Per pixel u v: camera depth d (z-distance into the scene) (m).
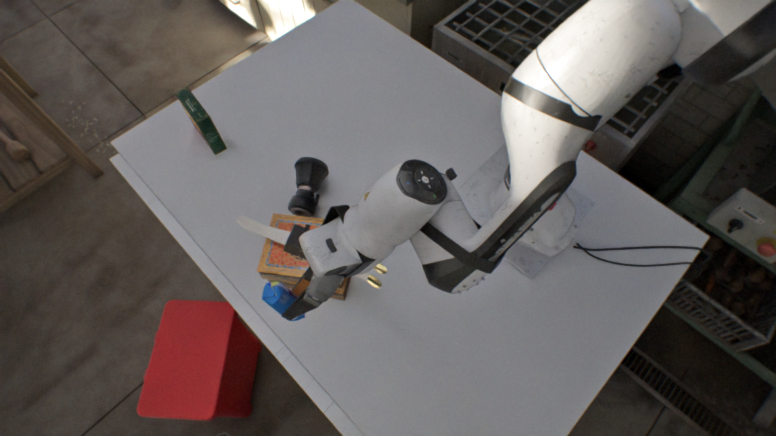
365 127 1.198
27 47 2.672
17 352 1.782
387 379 0.887
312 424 1.649
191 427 1.646
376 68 1.306
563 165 0.470
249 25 2.734
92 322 1.841
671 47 0.391
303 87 1.272
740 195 1.127
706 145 1.691
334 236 0.591
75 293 1.904
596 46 0.399
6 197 1.915
